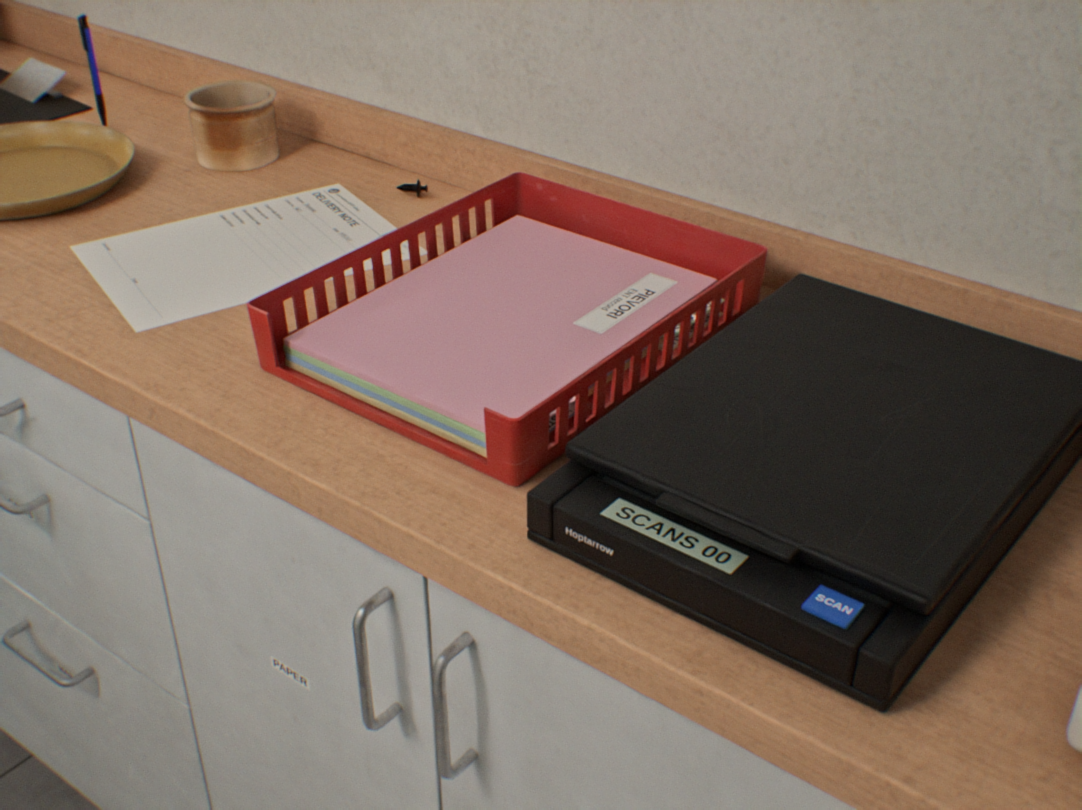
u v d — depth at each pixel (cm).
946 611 79.8
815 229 118.8
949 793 71.7
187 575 122.9
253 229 133.9
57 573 143.1
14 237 132.6
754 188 121.0
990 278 110.1
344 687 113.1
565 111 131.2
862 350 100.4
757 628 79.6
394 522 92.5
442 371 103.9
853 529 81.6
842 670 76.7
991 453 88.6
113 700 149.4
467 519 92.7
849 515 82.8
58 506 134.8
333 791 123.5
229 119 143.6
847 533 81.2
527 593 86.2
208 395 106.9
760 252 116.0
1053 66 99.2
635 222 123.4
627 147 128.2
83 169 146.0
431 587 97.6
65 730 164.5
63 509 134.4
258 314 106.1
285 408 105.1
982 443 89.6
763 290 122.3
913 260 113.9
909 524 82.0
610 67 125.3
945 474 86.5
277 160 149.9
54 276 125.1
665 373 97.6
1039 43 99.1
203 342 114.3
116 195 141.5
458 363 104.9
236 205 139.2
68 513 134.0
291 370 109.4
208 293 122.0
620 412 93.0
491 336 108.6
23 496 139.6
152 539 124.2
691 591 81.9
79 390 120.1
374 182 144.4
